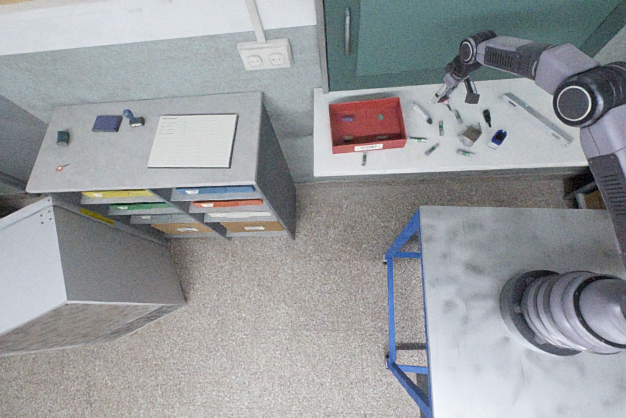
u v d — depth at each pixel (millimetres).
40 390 1760
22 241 1132
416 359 1593
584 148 481
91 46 949
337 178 1875
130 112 1074
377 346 1635
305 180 1909
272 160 1319
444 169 954
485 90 1024
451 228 877
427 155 959
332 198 1960
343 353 1643
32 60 1005
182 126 1094
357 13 804
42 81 1097
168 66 1024
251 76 1064
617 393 703
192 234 1879
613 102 432
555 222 849
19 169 1929
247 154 1037
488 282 816
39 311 1029
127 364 1754
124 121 1152
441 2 777
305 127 1357
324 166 996
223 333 1751
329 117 1060
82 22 870
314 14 839
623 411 691
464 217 884
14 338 1109
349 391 1578
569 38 875
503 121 977
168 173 1048
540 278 725
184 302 1809
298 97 1166
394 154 982
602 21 823
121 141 1121
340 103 1015
